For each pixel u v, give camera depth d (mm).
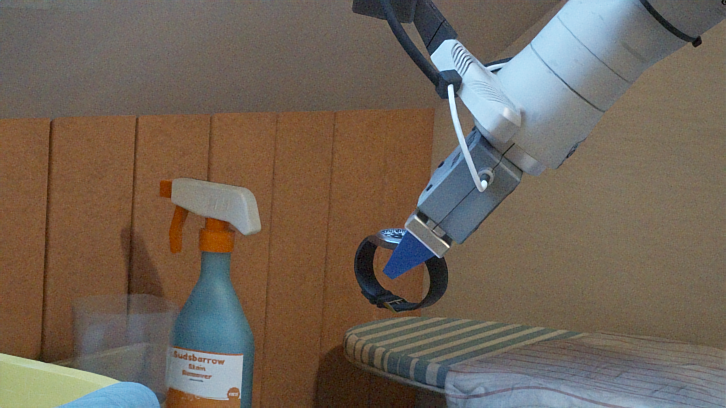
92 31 1339
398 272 1077
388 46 1770
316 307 1875
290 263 1815
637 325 1944
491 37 1944
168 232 1612
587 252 1974
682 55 1892
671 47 1022
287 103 1751
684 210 1903
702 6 995
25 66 1328
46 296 1469
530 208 2011
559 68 1023
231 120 1683
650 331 1936
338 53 1703
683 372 1710
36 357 1464
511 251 2030
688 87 1890
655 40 1012
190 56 1496
